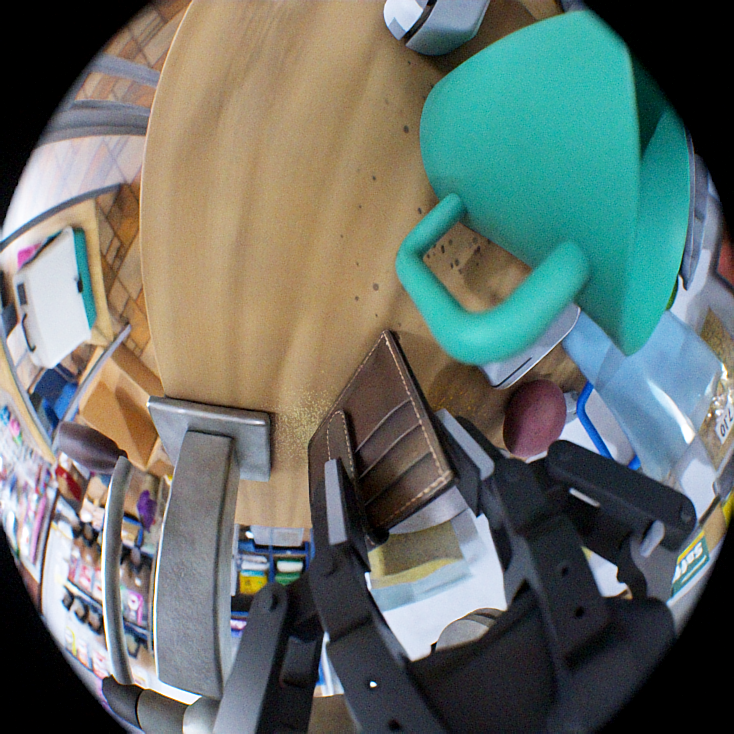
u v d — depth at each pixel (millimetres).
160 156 50
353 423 120
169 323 97
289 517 253
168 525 83
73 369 714
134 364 858
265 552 2528
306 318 117
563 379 214
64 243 228
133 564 874
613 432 197
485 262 116
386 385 107
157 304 88
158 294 86
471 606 379
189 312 97
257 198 78
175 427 124
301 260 99
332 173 80
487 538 399
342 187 84
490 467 61
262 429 141
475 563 411
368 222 95
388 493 88
